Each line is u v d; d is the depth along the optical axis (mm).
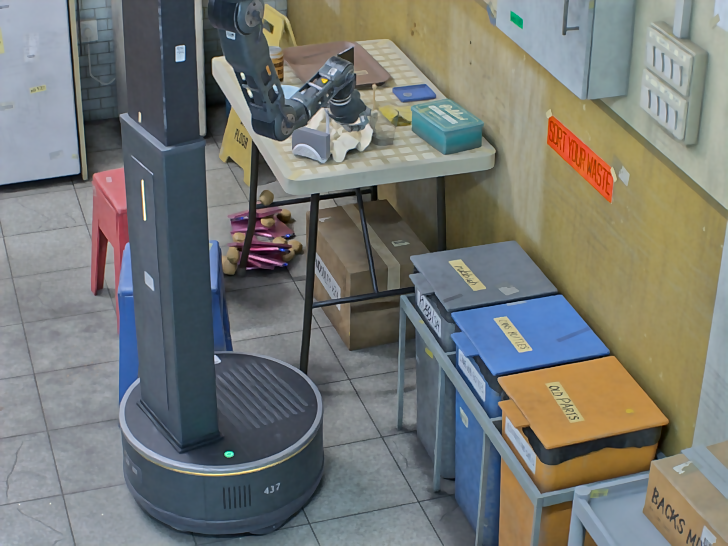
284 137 3480
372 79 4370
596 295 3505
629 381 3300
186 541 3649
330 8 5328
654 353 3252
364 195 5257
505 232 4012
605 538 2554
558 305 3588
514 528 3385
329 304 4156
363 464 3937
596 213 3438
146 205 3326
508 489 3379
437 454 3770
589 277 3529
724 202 2860
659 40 2930
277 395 3777
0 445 3984
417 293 3804
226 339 4320
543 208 3737
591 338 3457
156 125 3195
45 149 5281
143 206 3344
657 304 3204
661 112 2961
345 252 4399
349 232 4510
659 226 3142
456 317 3535
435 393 3805
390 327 4437
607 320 3466
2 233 5055
